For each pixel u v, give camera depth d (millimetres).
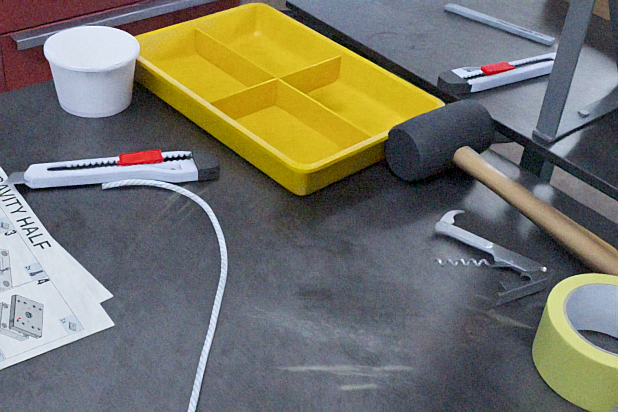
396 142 847
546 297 741
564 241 771
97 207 791
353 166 852
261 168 849
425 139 828
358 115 953
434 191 854
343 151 823
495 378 662
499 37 1101
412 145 830
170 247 754
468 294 736
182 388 630
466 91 975
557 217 784
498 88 992
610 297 689
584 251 757
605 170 871
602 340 705
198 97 882
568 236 769
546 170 1699
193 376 640
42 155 849
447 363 671
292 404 626
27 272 713
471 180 874
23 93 939
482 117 870
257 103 935
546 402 647
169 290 711
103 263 731
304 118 926
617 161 887
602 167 875
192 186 828
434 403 638
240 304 704
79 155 854
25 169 828
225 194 822
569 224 777
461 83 967
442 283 745
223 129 871
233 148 873
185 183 831
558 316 649
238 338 674
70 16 2071
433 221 814
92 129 893
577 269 775
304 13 1120
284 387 638
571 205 853
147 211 792
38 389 618
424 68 1017
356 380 649
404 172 852
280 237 777
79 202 794
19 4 1970
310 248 768
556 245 800
